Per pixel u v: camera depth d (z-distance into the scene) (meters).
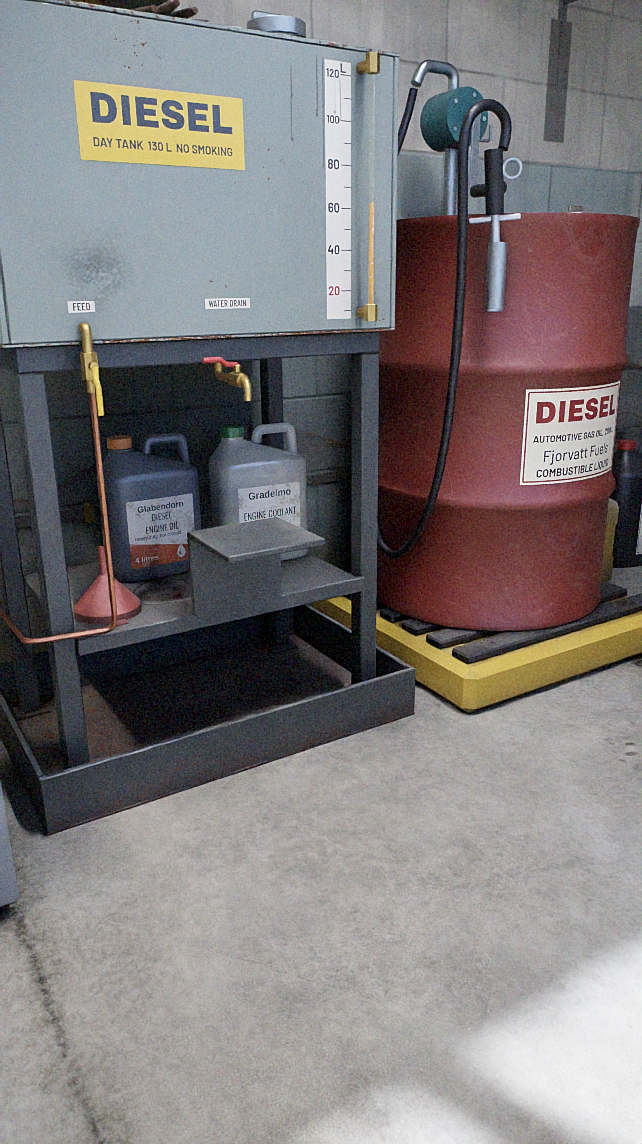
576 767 1.577
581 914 1.209
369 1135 0.896
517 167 2.310
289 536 1.407
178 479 1.653
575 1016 1.040
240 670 1.979
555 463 1.756
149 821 1.432
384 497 1.956
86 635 1.379
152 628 1.445
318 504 2.269
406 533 1.902
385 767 1.585
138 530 1.638
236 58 1.247
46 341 1.216
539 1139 0.890
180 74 1.211
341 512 2.317
